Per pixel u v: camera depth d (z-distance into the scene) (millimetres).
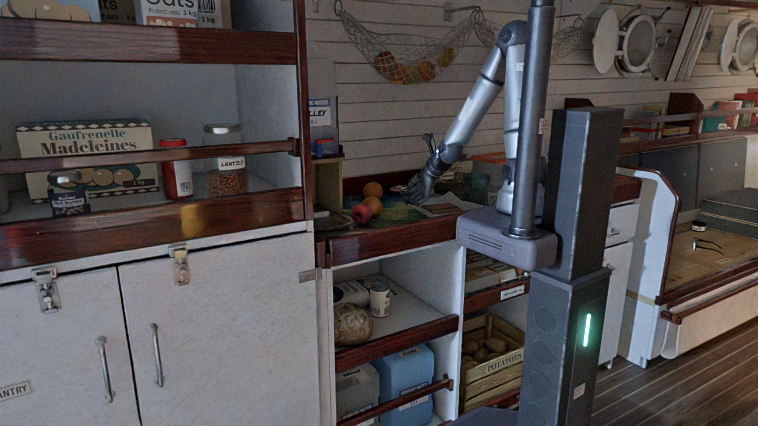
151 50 1020
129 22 1227
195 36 1057
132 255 1100
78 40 953
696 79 3161
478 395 1952
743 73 3445
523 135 1041
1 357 1001
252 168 1657
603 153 1094
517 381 2019
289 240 1273
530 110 1021
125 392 1147
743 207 3107
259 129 1532
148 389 1174
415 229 1491
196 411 1253
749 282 2593
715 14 3089
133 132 1348
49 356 1046
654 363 2419
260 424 1364
